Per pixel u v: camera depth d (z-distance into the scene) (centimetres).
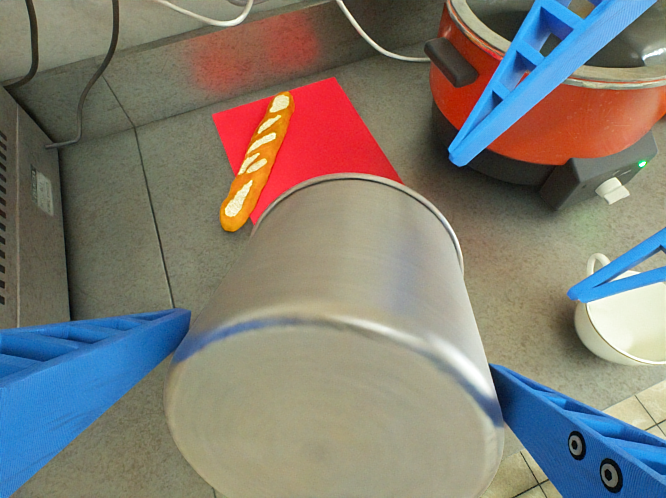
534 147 42.3
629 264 9.0
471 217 49.8
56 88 51.3
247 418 9.4
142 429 39.3
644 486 5.4
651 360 36.9
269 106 57.5
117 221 51.8
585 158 42.7
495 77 11.5
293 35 57.7
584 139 40.2
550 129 39.8
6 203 39.7
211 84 59.2
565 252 46.8
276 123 55.2
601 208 49.6
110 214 52.4
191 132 59.3
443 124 51.4
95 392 6.7
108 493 36.7
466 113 44.4
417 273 9.7
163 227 51.0
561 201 45.9
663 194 50.2
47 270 42.6
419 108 59.7
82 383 6.3
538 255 46.8
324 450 9.6
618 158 43.3
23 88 49.8
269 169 52.7
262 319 8.1
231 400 9.2
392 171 53.3
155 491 36.6
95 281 47.6
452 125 49.4
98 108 55.6
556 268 45.8
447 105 46.7
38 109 52.6
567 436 7.1
